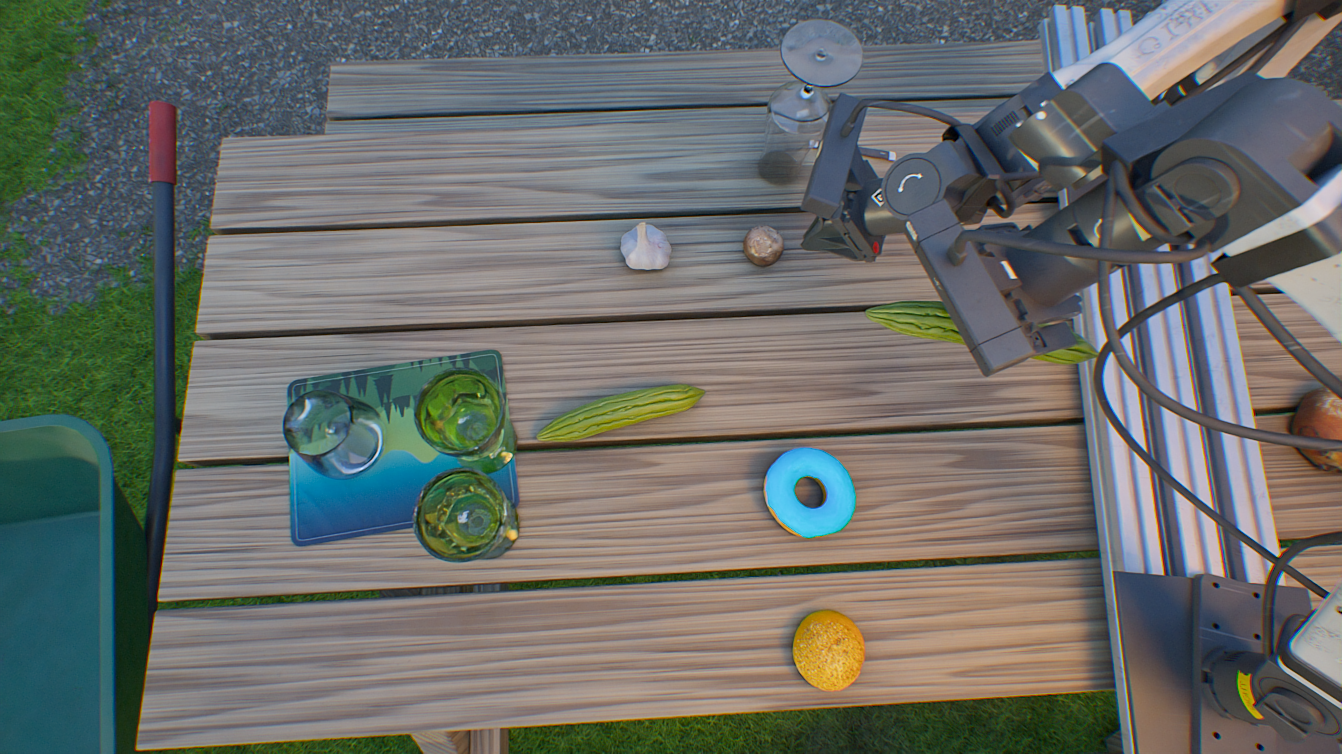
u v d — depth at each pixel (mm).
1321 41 1949
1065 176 475
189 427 807
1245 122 383
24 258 1681
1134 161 418
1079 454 815
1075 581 771
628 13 1936
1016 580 770
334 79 1313
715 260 883
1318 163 394
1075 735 1407
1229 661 673
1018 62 1353
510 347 843
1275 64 636
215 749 1373
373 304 857
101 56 1862
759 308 865
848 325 859
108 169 1759
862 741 1397
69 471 1018
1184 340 816
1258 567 739
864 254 762
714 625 751
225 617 745
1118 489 762
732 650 744
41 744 1052
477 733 1021
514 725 719
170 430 1164
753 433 819
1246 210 390
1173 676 700
